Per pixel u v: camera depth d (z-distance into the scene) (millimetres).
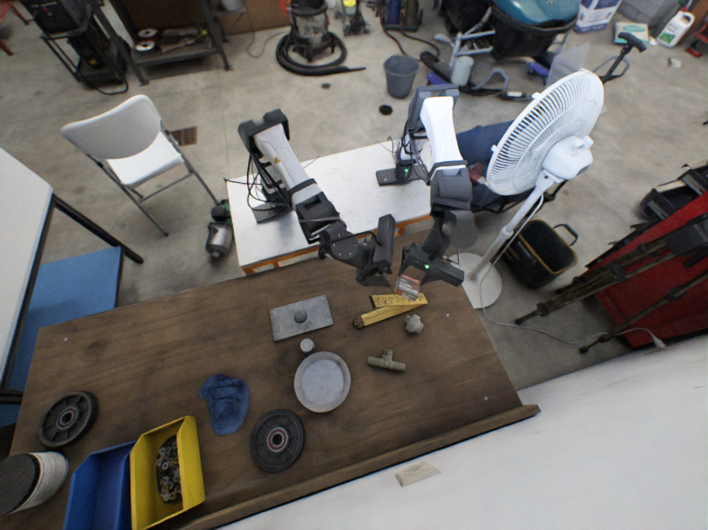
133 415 765
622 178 2316
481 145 1958
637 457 293
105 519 662
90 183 2393
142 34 3038
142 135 1625
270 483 691
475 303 1811
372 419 751
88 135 1452
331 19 3662
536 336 1735
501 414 720
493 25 2542
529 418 690
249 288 933
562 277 1915
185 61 3255
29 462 645
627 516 205
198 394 787
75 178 2423
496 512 274
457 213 570
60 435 733
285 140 611
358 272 675
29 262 1219
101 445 734
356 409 763
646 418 405
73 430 738
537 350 1696
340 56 3144
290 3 2935
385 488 489
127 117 1493
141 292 1918
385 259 559
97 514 666
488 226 2119
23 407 779
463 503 320
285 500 620
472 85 2747
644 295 1459
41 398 789
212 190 2333
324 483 633
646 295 1450
